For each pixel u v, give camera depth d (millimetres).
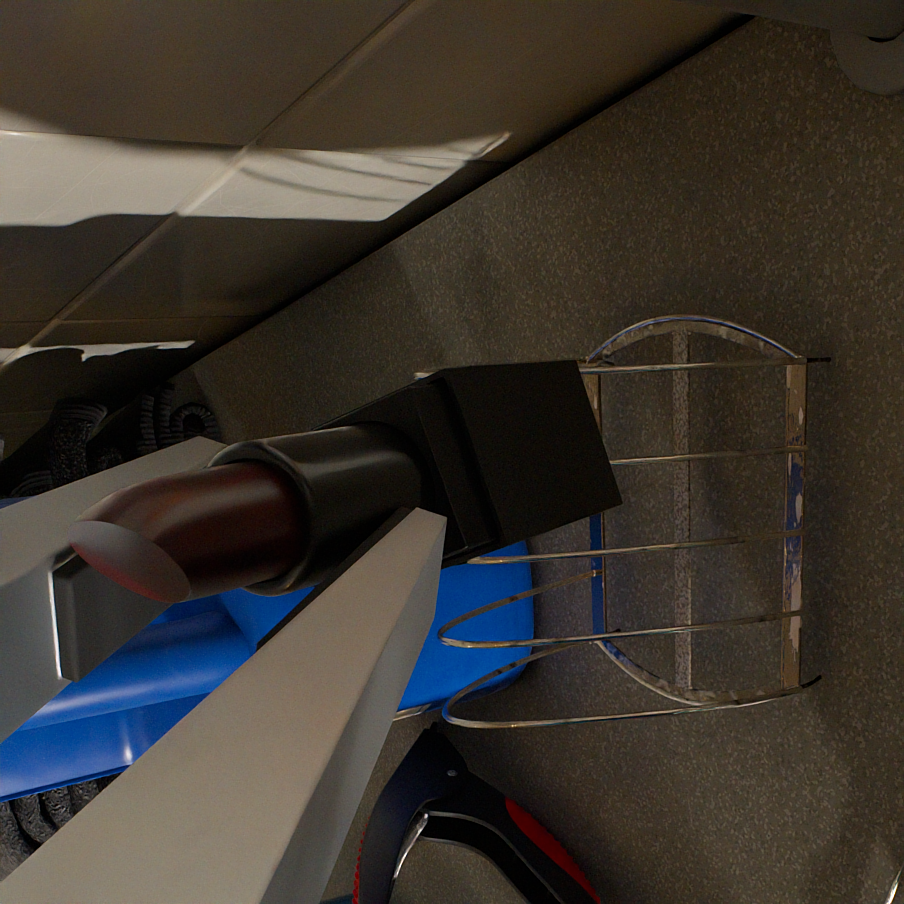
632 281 393
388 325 499
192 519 115
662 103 367
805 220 339
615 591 433
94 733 424
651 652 426
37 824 575
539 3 325
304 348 552
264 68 333
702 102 356
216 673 390
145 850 89
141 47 308
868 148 319
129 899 85
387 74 351
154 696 380
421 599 133
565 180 405
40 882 84
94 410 588
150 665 375
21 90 319
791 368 339
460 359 469
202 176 404
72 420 582
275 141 385
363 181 438
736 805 412
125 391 725
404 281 484
